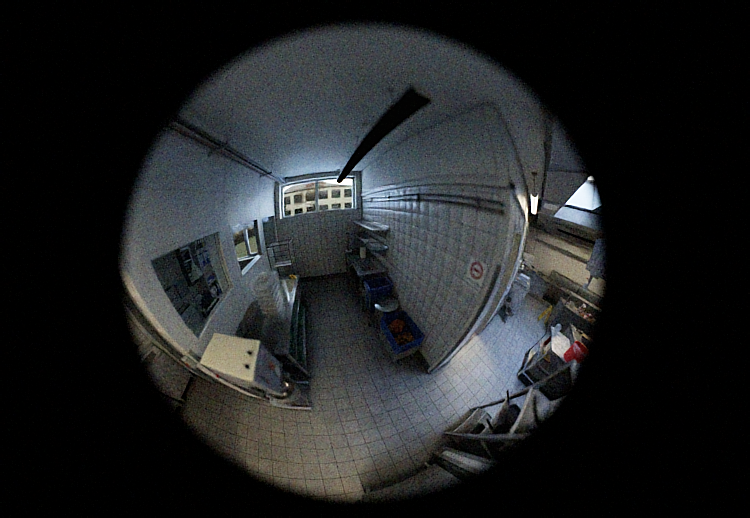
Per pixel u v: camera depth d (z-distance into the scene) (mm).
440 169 877
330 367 1506
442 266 1189
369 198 2728
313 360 1588
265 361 542
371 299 2275
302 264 3659
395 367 1491
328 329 2280
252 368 371
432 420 472
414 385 1114
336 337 2111
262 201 1996
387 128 547
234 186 910
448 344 1030
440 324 1210
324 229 3488
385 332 1735
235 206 1064
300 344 1584
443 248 1144
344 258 3962
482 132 257
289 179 2639
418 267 1602
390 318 1922
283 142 877
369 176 2619
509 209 373
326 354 1741
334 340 2042
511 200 349
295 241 3362
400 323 1747
